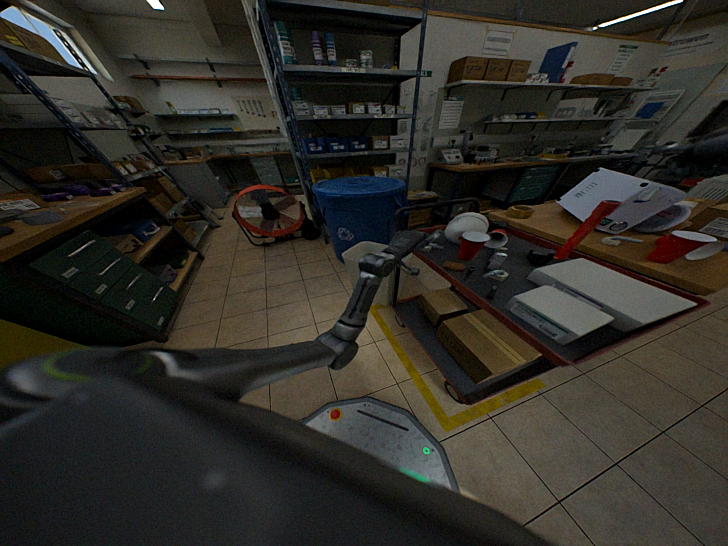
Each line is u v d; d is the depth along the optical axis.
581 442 0.821
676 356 1.110
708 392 0.959
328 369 1.103
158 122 3.623
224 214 3.322
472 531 0.095
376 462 0.197
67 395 0.126
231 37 3.210
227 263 2.046
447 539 0.080
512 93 2.104
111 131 2.391
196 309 1.513
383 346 1.211
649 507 0.678
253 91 3.715
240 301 1.573
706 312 1.358
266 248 2.292
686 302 0.447
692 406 0.914
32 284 0.793
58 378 0.167
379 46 1.544
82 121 1.394
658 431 0.843
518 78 1.835
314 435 0.210
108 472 0.096
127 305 1.097
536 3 2.795
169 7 2.622
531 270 0.634
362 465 0.144
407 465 0.616
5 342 0.798
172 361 0.249
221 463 0.097
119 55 2.926
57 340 0.946
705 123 3.270
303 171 1.994
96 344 1.157
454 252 0.739
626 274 0.580
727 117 3.156
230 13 2.794
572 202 0.916
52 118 1.252
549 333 0.429
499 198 2.696
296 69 1.255
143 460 0.099
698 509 0.671
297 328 1.341
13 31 1.197
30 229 0.863
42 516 0.085
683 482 0.722
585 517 0.664
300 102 1.396
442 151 2.189
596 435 0.838
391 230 1.669
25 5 2.029
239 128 4.009
